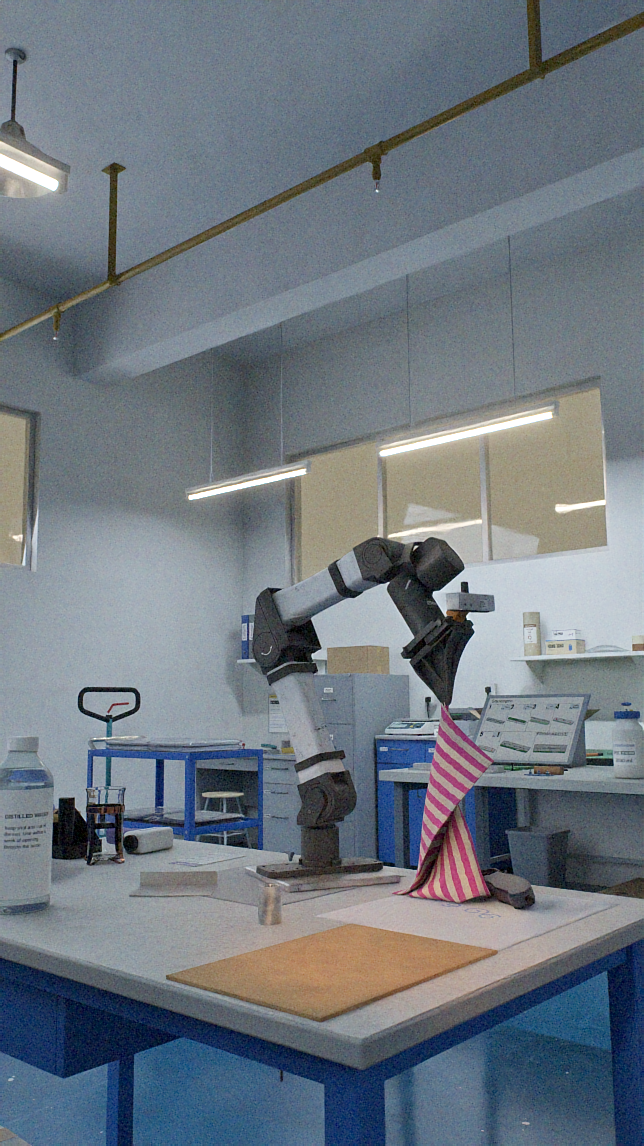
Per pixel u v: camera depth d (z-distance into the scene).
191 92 4.644
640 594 5.761
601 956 1.112
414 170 4.994
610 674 5.838
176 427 7.682
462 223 4.787
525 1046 3.048
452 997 0.891
